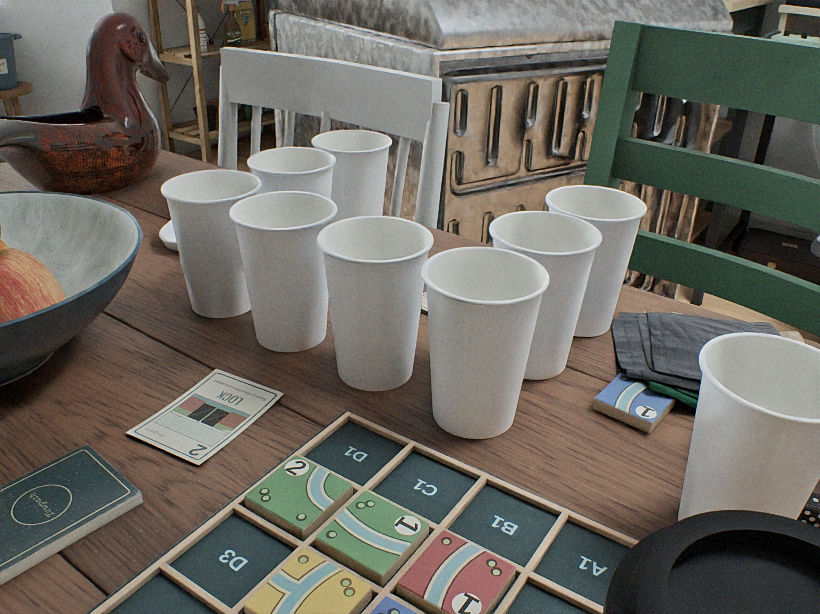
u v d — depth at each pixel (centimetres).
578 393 51.5
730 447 34.2
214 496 41.2
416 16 105.1
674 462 45.0
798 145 247.2
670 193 149.8
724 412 33.8
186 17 332.0
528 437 46.9
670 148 83.6
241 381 51.2
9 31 306.5
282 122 152.7
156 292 63.5
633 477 43.7
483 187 120.8
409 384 51.9
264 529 38.1
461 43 104.0
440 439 46.5
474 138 113.9
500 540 38.1
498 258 47.2
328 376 52.5
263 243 50.1
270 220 56.2
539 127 120.7
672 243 86.1
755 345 38.1
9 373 47.7
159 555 37.1
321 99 95.9
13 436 45.2
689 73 80.1
